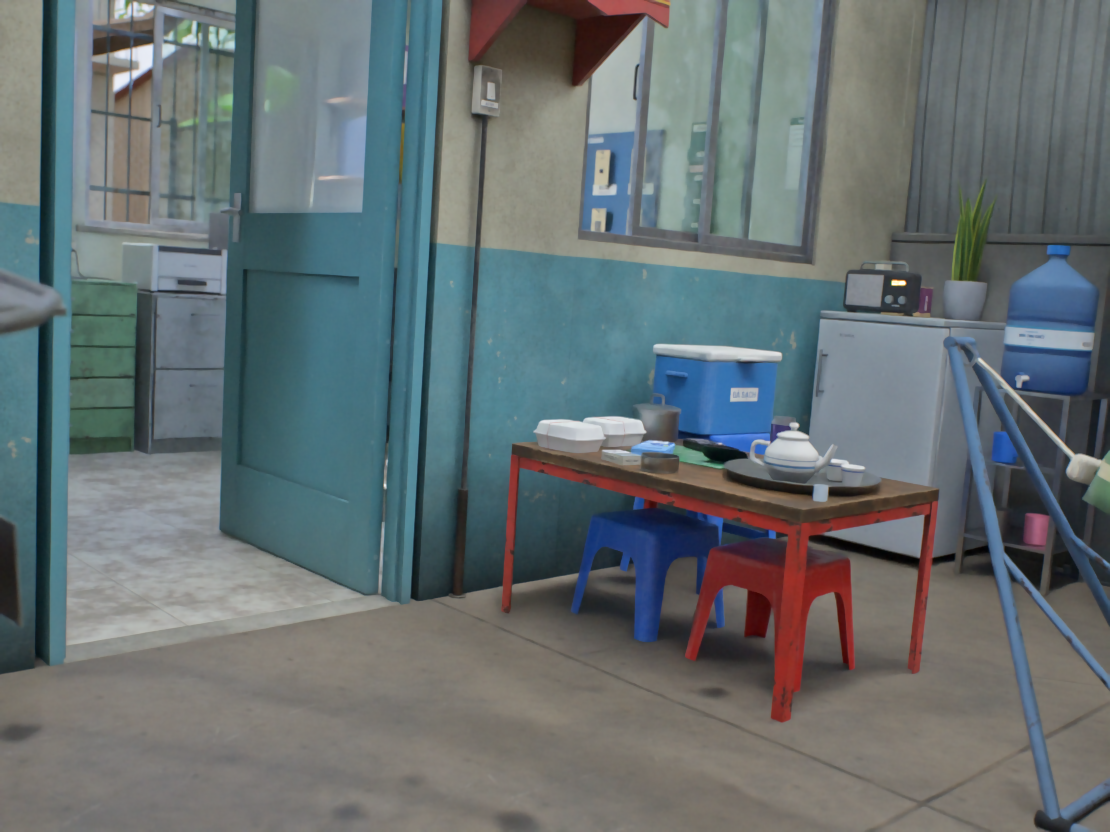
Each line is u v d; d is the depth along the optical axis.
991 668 2.727
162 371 4.861
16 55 2.119
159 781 1.839
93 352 4.745
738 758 2.090
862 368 3.840
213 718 2.110
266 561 3.251
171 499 4.010
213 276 5.129
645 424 3.083
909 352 3.708
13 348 2.187
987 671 2.702
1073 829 1.844
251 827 1.708
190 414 4.976
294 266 3.179
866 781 2.026
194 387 4.972
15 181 2.148
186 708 2.148
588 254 3.223
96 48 7.176
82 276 5.007
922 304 4.042
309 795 1.826
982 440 3.907
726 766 2.051
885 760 2.126
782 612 2.273
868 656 2.757
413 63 2.804
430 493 2.947
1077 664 2.804
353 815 1.769
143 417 4.912
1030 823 1.900
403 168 2.850
